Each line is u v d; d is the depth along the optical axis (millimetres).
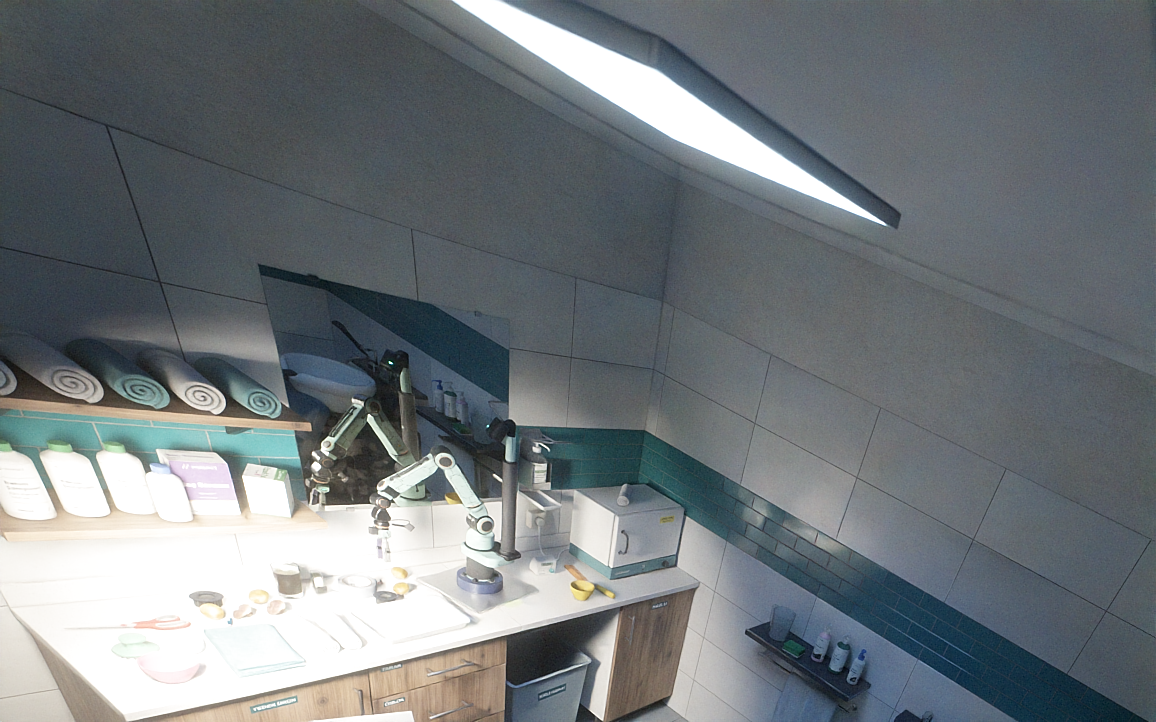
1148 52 330
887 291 2394
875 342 2481
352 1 1790
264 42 1714
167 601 2060
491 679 2615
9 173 1549
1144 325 1368
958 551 2584
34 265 1624
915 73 486
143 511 1838
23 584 1864
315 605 2259
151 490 1809
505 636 2553
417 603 2430
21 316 1646
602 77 1037
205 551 2107
